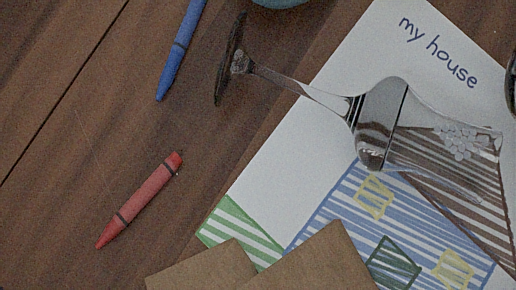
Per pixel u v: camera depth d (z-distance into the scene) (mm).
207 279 491
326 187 515
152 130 525
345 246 498
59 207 513
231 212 512
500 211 510
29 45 539
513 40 541
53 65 536
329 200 513
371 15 545
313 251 495
